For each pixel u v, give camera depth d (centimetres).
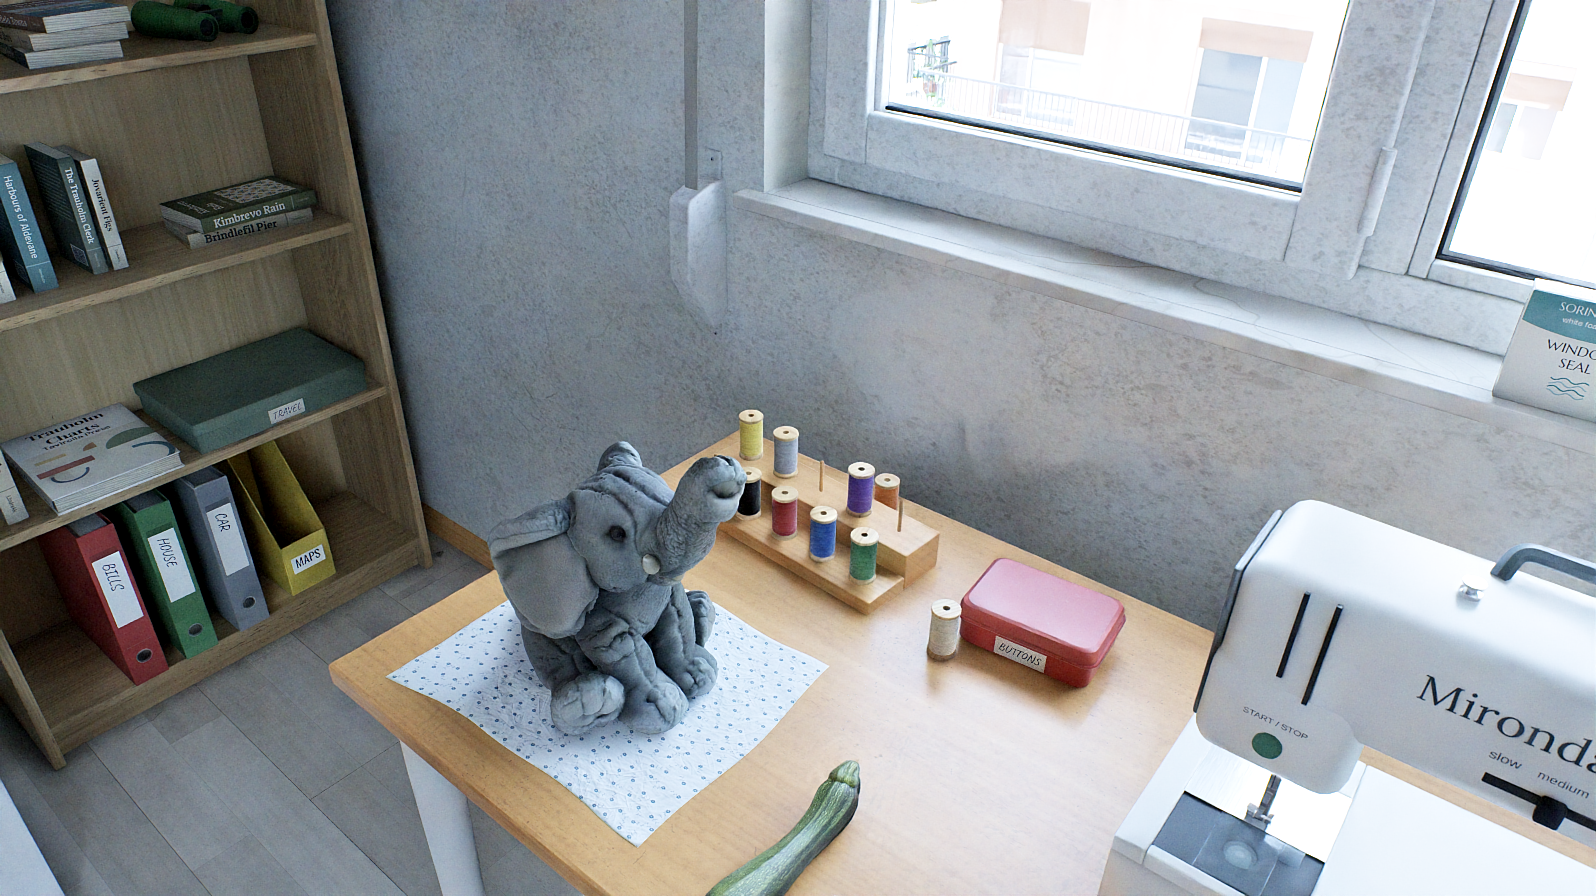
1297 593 56.7
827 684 91.1
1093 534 122.0
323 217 186.3
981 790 81.2
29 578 186.3
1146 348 108.5
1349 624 55.2
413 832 164.9
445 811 100.3
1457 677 52.4
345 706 188.1
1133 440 113.8
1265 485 106.0
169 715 185.1
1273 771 61.6
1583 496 87.8
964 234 121.0
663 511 76.8
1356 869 65.2
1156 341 107.5
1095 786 81.7
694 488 71.4
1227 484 108.7
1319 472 101.9
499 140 164.4
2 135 160.9
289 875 157.4
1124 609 94.1
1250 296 106.5
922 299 124.4
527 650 86.5
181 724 183.3
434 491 228.2
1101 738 86.1
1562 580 91.4
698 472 71.6
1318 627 56.3
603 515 77.4
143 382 188.3
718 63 130.0
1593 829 50.7
